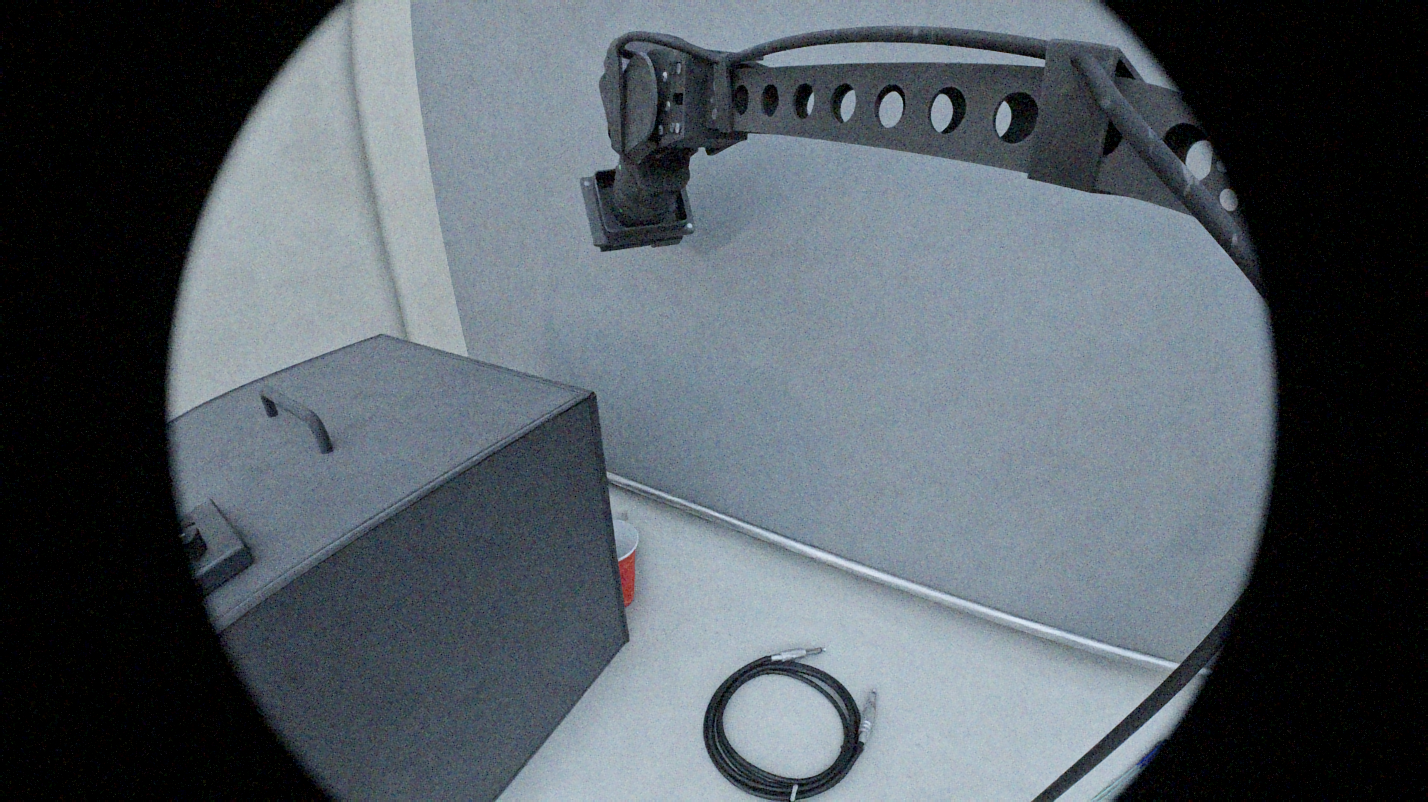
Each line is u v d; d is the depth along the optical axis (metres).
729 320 0.601
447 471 0.328
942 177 0.427
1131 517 0.460
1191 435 0.402
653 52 0.294
